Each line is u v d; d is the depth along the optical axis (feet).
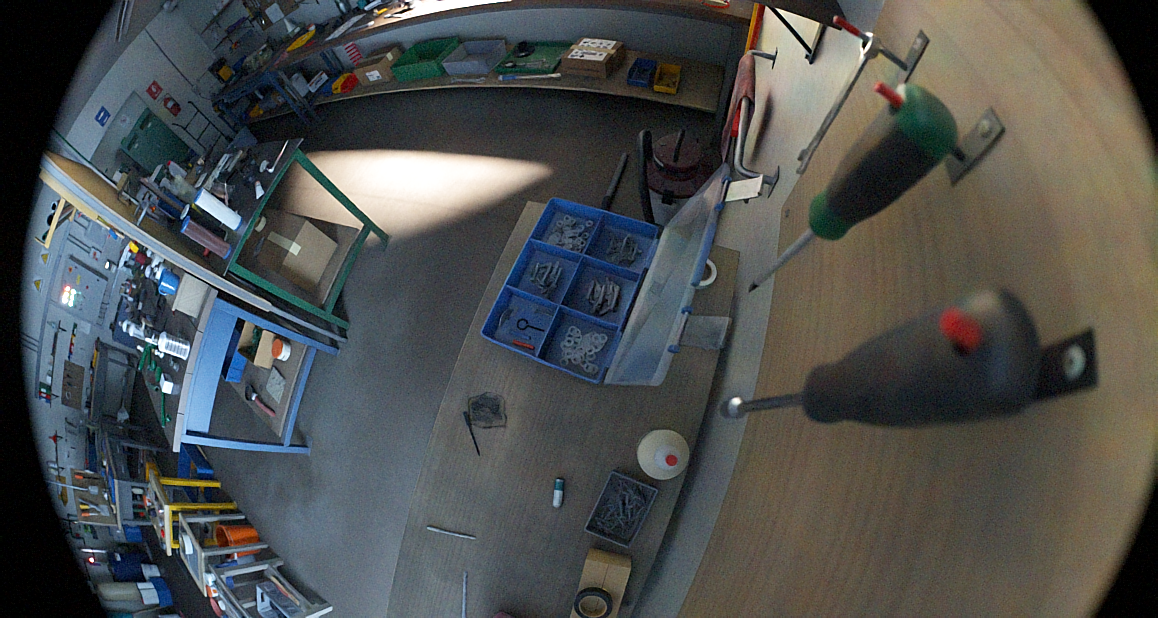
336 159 6.952
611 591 1.419
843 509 0.423
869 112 0.596
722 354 2.232
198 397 2.482
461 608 1.559
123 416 4.461
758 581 0.568
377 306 5.403
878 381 0.271
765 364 1.121
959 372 0.169
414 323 5.236
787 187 1.518
